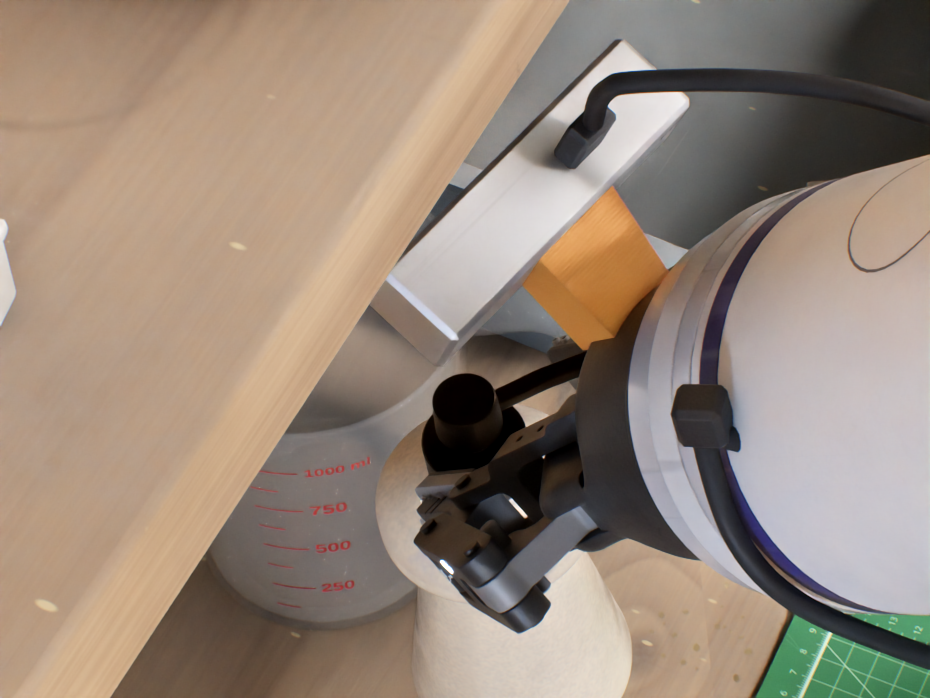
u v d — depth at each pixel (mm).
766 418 566
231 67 545
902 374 517
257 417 511
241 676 1034
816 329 548
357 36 549
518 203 664
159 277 514
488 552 695
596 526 702
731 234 613
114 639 485
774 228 592
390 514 823
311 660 1038
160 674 1036
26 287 513
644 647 1036
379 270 544
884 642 595
